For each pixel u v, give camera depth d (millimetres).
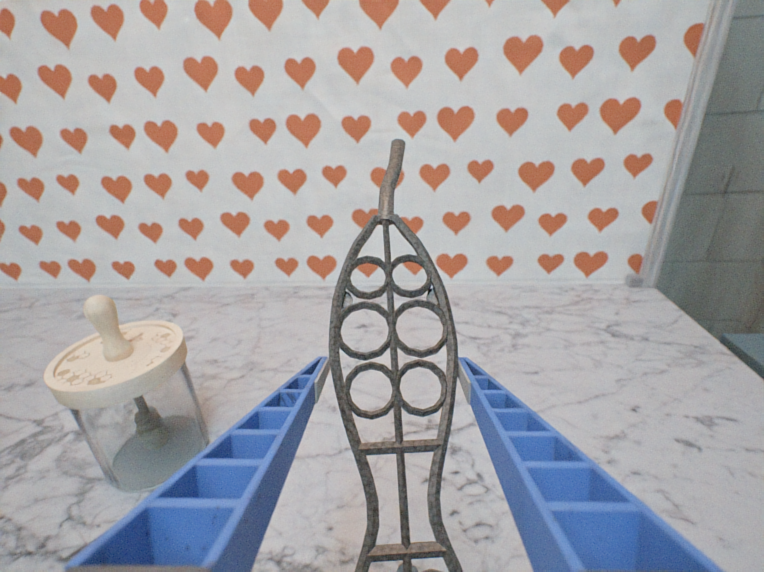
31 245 722
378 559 145
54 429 425
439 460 160
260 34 545
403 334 555
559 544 74
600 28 512
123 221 686
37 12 556
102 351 329
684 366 467
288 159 617
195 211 667
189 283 731
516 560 286
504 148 584
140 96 593
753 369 630
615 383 446
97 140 628
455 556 147
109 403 302
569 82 541
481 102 560
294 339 557
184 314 638
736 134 1030
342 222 655
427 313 604
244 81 573
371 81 559
